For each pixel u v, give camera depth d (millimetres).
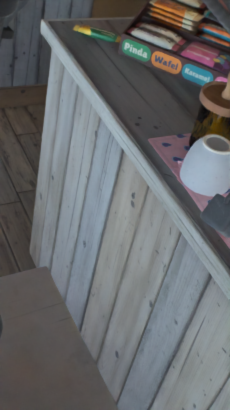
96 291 1349
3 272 1974
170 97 1143
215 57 1184
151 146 1001
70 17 2562
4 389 594
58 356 635
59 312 681
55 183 1478
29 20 2483
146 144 1003
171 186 926
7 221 2163
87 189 1283
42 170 1567
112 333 1298
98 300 1347
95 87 1118
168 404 1095
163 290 1031
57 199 1486
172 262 983
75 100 1259
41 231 1676
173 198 904
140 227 1075
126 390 1277
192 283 933
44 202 1600
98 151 1190
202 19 1277
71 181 1371
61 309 685
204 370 948
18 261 2024
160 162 970
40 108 2785
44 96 2781
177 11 1242
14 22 2458
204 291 916
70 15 2555
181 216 885
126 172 1092
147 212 1039
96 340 1407
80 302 1460
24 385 601
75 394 605
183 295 967
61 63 1301
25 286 700
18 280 705
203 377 955
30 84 2721
